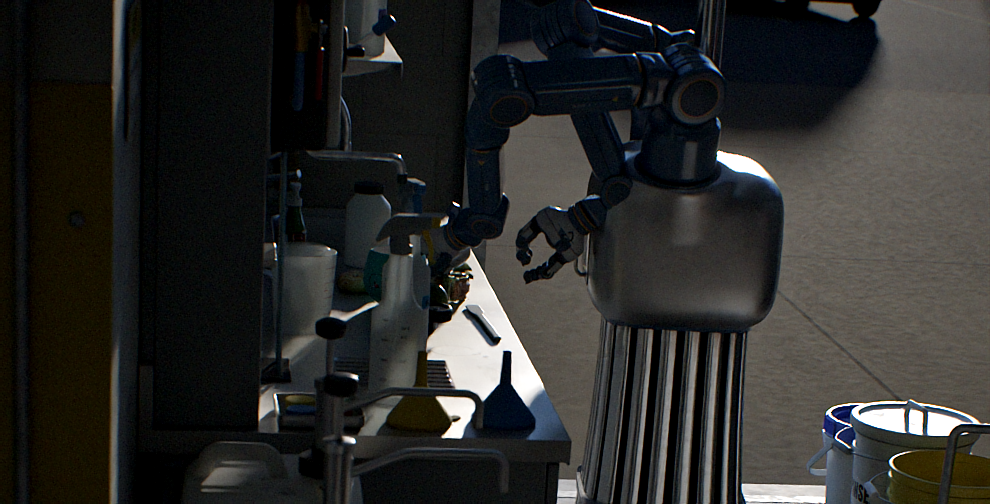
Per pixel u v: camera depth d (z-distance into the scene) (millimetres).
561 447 3355
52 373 2484
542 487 3374
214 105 3157
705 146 3792
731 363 3981
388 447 3320
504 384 3407
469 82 5608
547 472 3372
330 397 3054
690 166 3804
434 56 5648
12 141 2388
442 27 5628
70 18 2373
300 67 3208
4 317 2458
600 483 4045
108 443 2517
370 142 5693
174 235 3206
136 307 3145
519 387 3652
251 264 3234
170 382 3272
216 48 3133
